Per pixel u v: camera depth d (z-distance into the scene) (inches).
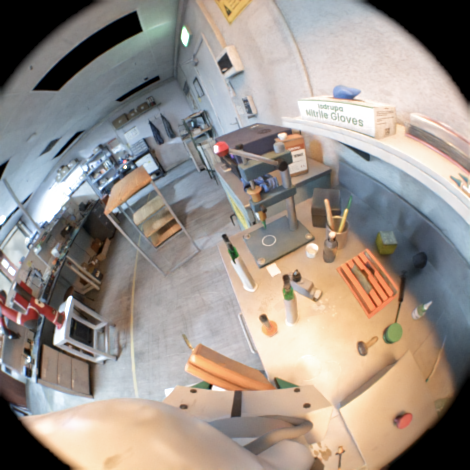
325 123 11.22
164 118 148.59
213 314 54.78
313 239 20.00
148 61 59.65
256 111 39.80
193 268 71.67
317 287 16.31
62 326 37.13
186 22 26.06
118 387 41.99
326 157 26.32
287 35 11.58
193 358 6.25
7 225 83.01
